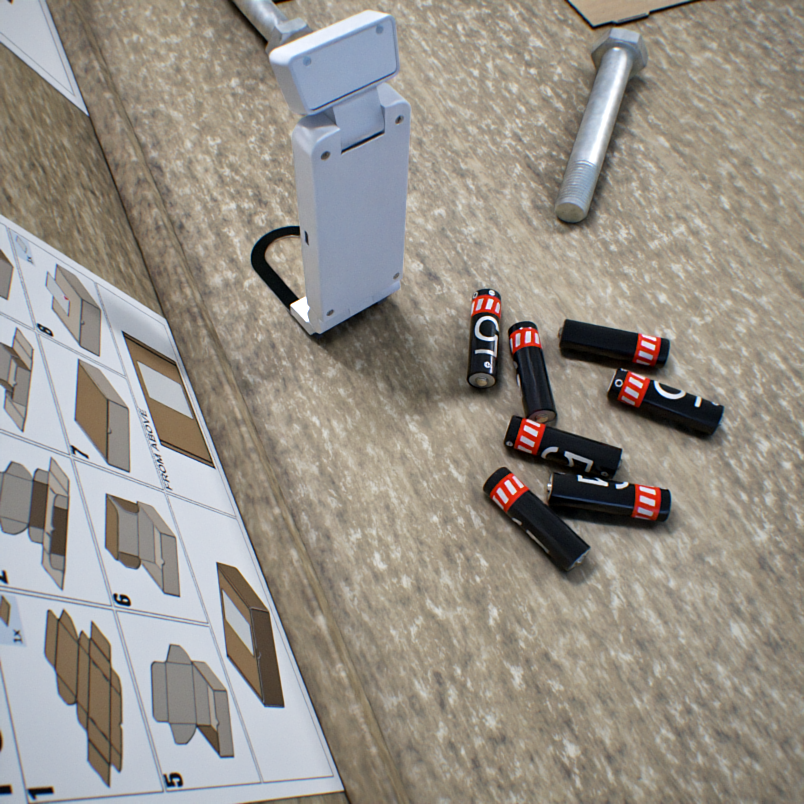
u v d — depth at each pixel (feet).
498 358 1.329
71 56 1.587
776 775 1.046
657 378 1.348
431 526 1.209
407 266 1.459
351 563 1.178
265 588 1.061
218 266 1.451
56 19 1.645
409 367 1.350
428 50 1.763
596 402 1.323
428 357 1.361
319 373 1.341
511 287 1.439
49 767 0.612
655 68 1.746
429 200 1.540
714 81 1.728
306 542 1.193
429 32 1.794
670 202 1.549
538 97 1.692
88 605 0.750
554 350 1.373
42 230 1.098
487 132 1.637
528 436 1.239
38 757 0.608
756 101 1.698
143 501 0.929
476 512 1.222
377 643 1.121
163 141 1.607
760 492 1.247
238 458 1.146
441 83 1.709
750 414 1.316
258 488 1.118
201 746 0.774
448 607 1.148
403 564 1.179
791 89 1.720
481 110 1.669
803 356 1.376
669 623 1.143
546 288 1.439
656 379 1.347
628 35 1.650
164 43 1.758
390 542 1.196
